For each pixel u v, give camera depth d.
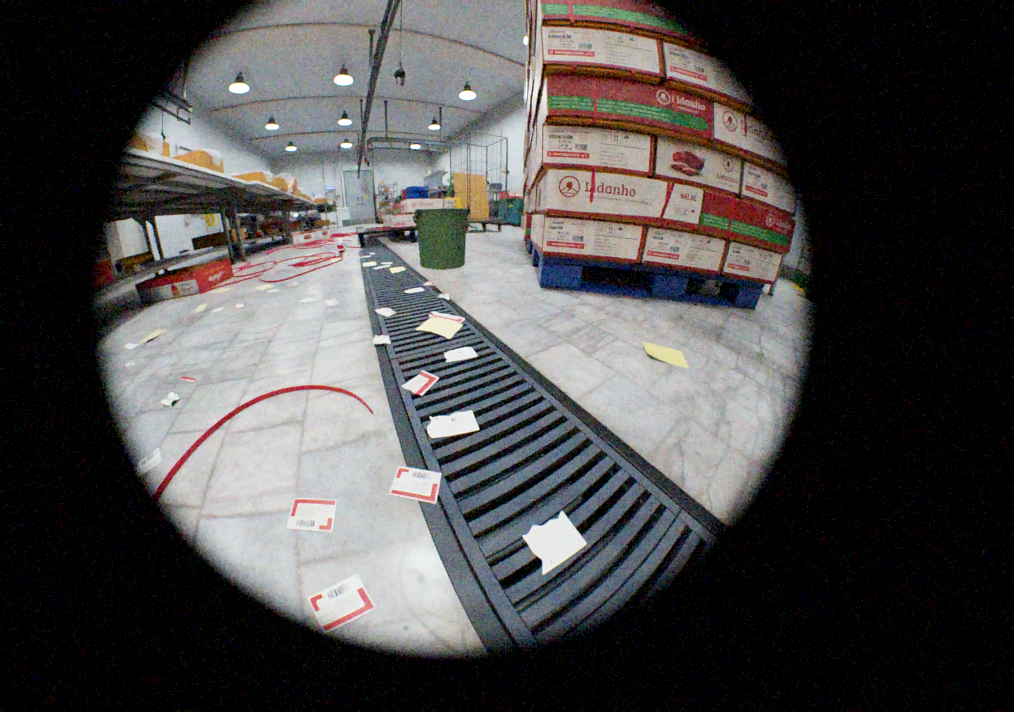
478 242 2.375
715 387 0.308
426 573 0.138
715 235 0.559
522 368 0.443
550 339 0.541
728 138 0.382
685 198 0.550
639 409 0.308
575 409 0.331
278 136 6.309
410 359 0.479
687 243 0.624
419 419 0.329
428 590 0.123
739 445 0.182
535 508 0.281
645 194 0.596
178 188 1.100
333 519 0.180
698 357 0.407
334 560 0.138
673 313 0.648
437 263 1.222
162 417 0.233
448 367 0.462
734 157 0.420
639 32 0.328
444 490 0.225
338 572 0.128
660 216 0.604
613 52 0.393
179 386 0.318
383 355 0.491
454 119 7.117
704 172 0.491
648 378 0.374
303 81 3.660
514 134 5.690
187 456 0.189
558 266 0.864
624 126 0.520
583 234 0.739
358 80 4.150
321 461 0.248
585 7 0.336
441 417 0.332
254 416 0.298
